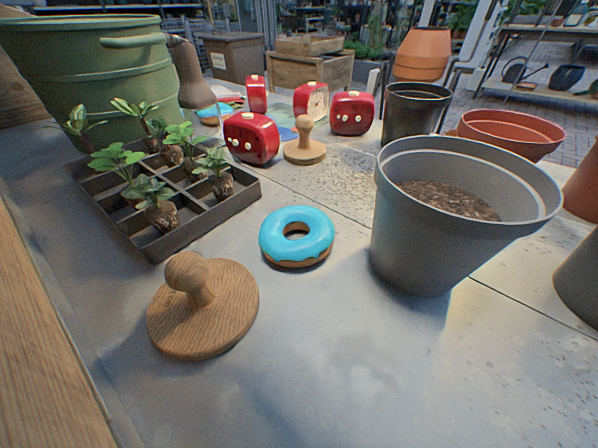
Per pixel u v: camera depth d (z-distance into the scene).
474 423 0.179
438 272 0.211
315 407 0.187
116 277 0.276
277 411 0.185
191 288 0.194
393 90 0.484
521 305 0.248
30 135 0.569
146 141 0.436
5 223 0.274
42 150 0.511
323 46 1.985
